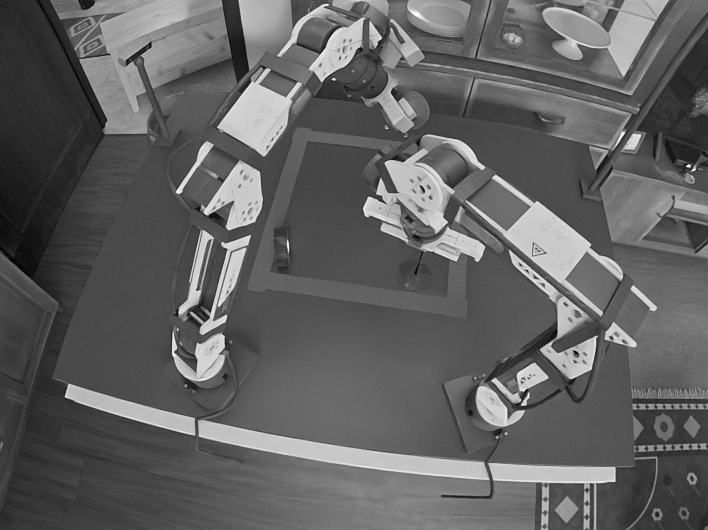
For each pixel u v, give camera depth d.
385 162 0.481
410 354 0.832
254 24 1.541
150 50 1.974
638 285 1.796
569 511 1.328
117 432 1.421
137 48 0.815
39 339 1.452
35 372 1.426
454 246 0.613
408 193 0.486
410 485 1.390
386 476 1.404
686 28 1.240
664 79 0.696
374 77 0.598
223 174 0.493
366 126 1.126
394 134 1.115
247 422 0.758
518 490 1.380
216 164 0.498
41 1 1.429
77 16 2.923
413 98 0.694
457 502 1.362
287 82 0.496
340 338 0.843
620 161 1.459
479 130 1.139
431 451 0.745
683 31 1.252
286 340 0.837
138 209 0.977
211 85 2.344
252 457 1.417
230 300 0.653
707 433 1.450
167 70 2.141
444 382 0.807
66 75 1.678
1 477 1.207
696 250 1.819
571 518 1.315
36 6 1.376
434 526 1.322
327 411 0.775
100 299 0.861
